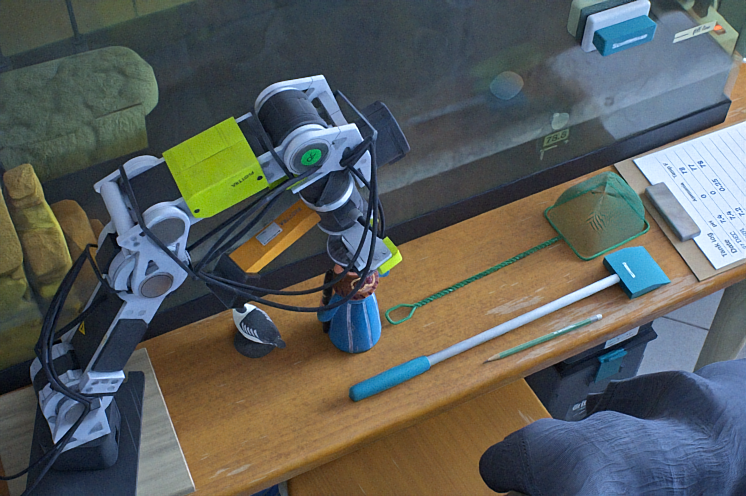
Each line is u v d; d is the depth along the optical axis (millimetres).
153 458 1217
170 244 977
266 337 1298
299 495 1540
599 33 1263
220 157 972
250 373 1309
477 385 1310
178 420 1266
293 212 1085
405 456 1584
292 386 1300
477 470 1572
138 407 1248
